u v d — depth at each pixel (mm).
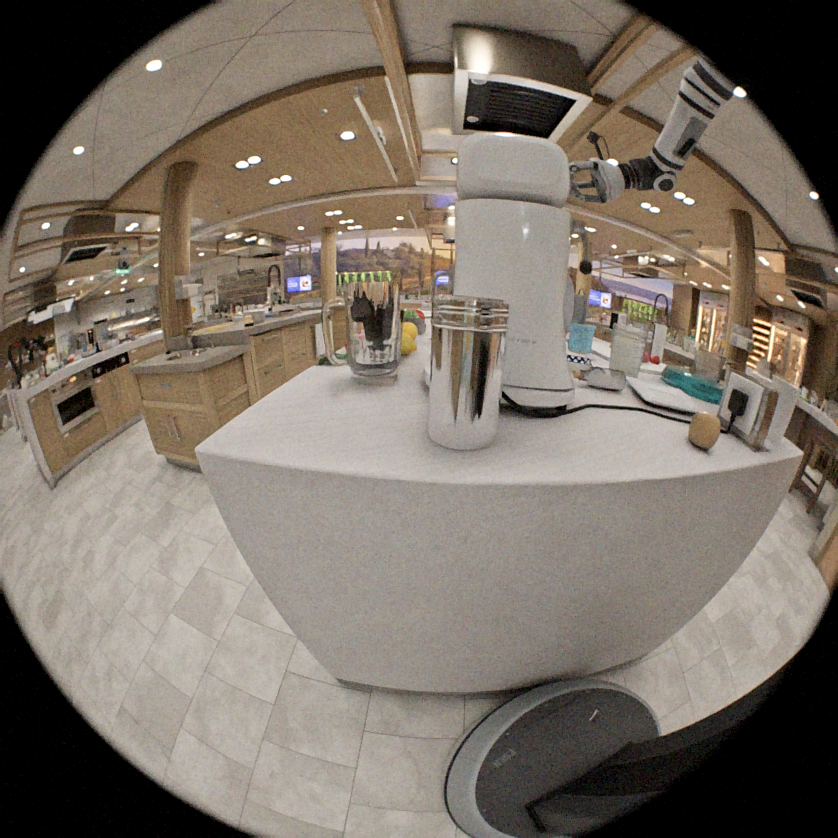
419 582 274
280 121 1082
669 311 6079
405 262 6560
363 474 221
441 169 2215
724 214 1027
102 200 859
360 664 444
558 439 275
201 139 918
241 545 288
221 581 876
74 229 715
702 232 1679
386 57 479
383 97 1009
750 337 1149
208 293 7120
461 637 334
